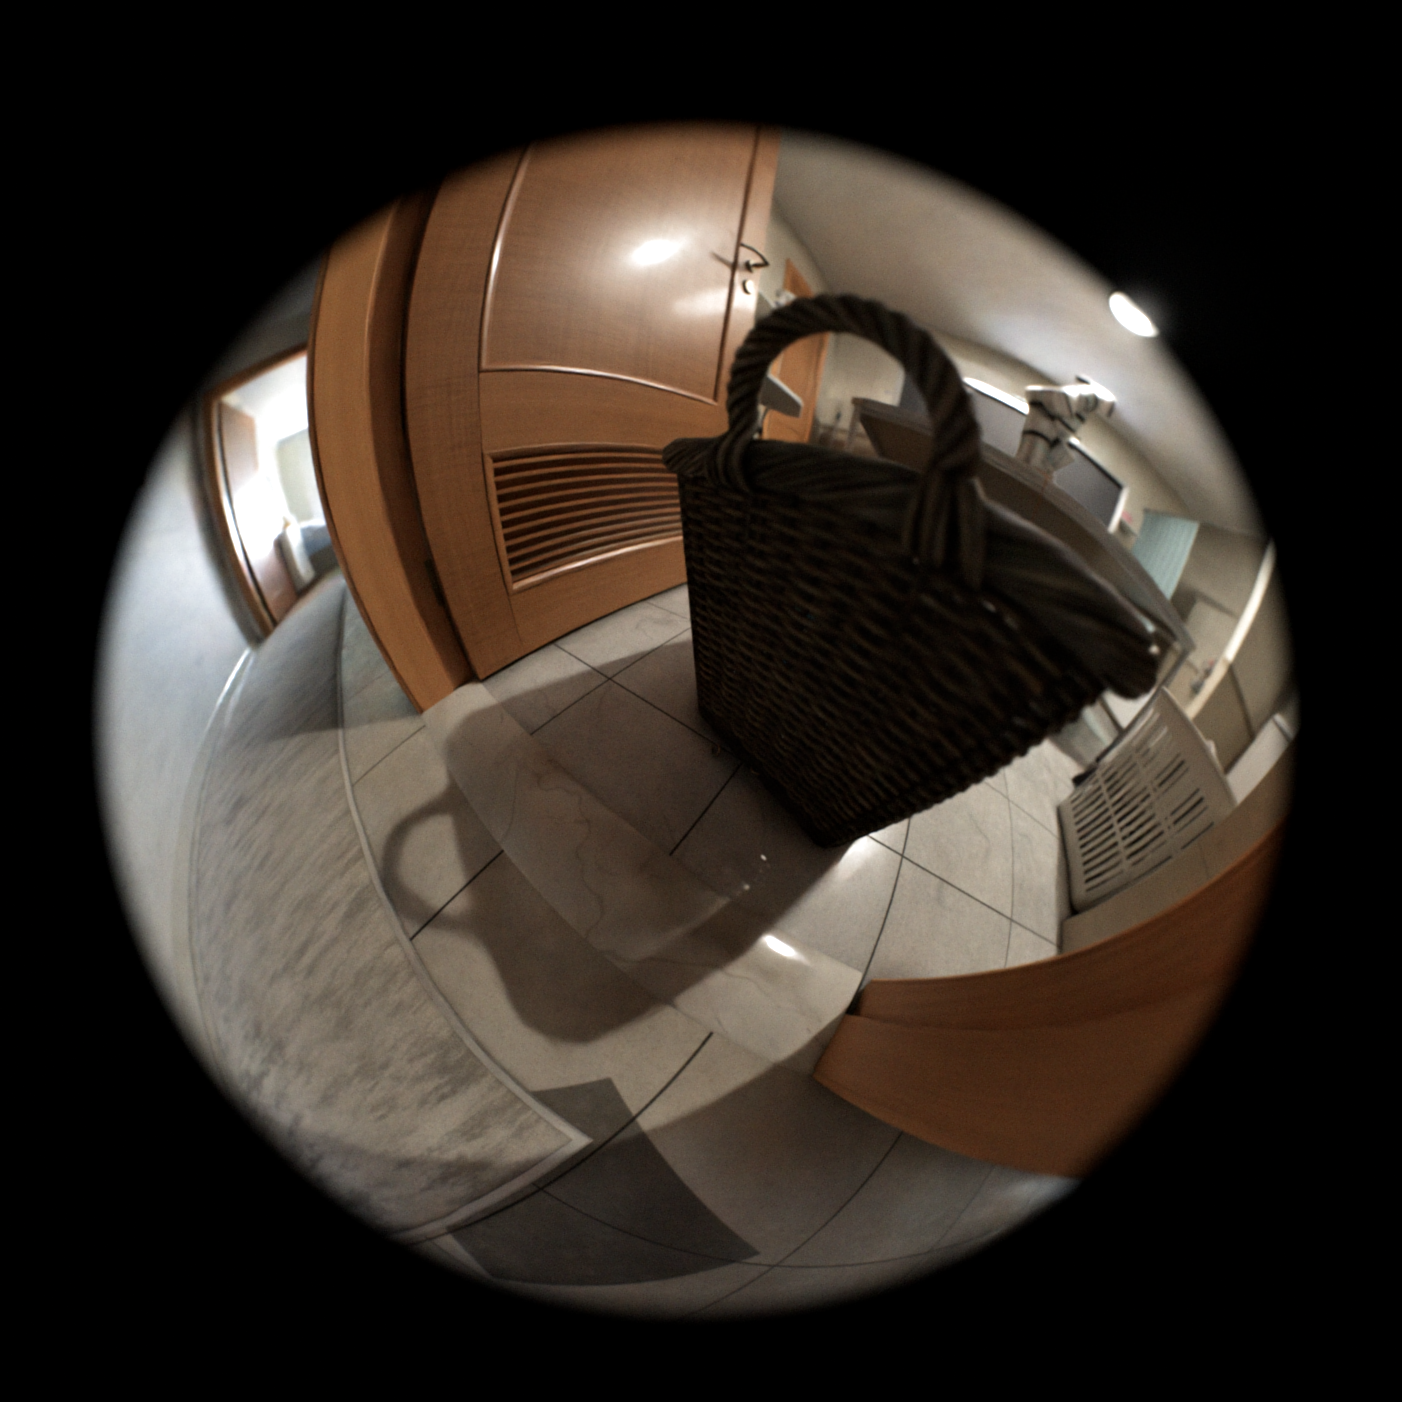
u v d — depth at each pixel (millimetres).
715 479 192
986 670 116
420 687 410
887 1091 81
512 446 291
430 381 119
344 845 235
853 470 112
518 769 391
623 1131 107
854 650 195
